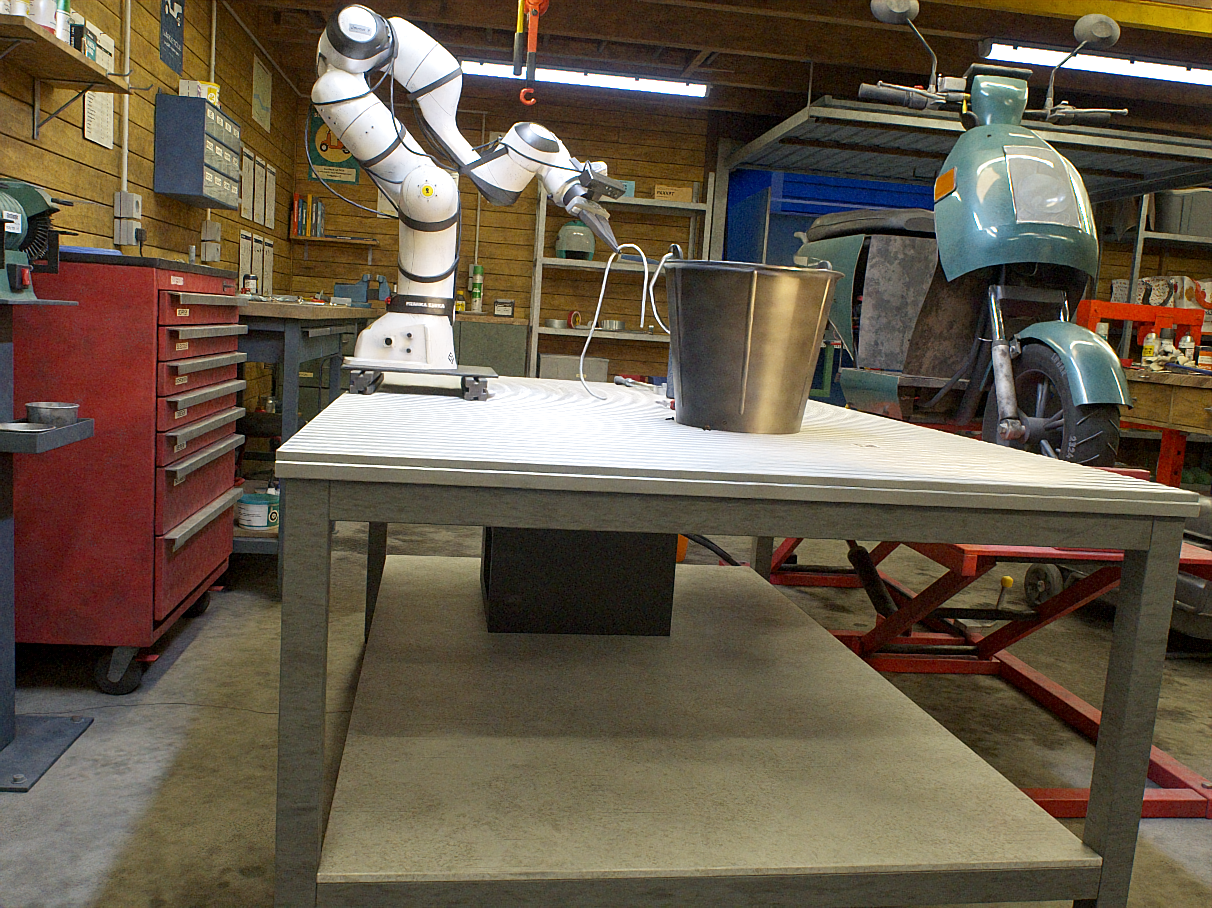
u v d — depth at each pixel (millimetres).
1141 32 4125
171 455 2198
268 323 2907
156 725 2081
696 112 6250
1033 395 2330
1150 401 4112
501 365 5783
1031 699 2612
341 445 1155
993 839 1356
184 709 2173
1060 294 2335
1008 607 3541
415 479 1108
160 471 2146
